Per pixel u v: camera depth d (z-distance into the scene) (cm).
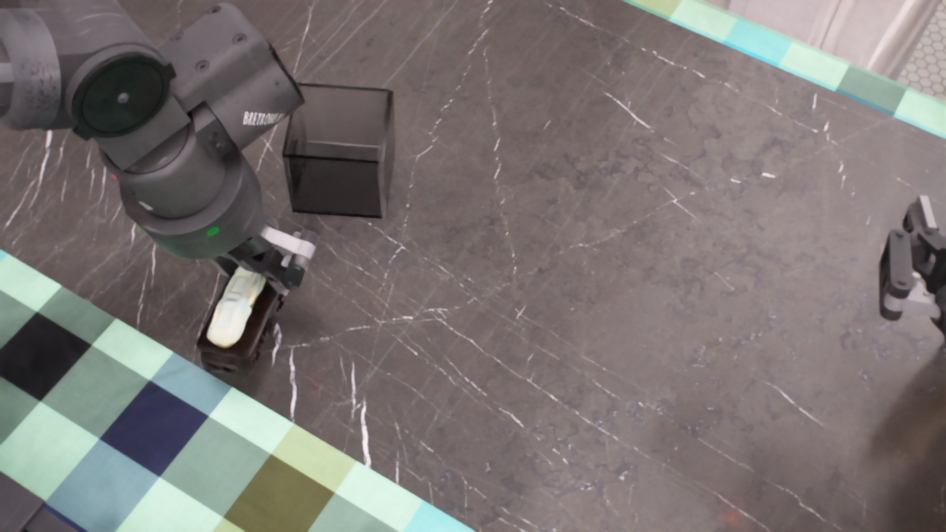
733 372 83.3
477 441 79.5
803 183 93.6
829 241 90.3
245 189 63.9
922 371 83.8
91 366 82.0
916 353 84.7
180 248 64.4
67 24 50.7
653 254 89.1
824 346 84.8
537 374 82.7
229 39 56.4
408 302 85.9
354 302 85.7
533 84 99.0
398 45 101.2
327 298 85.9
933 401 82.4
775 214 91.7
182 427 79.5
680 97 98.7
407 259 88.1
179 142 58.0
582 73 99.9
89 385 81.2
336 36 101.6
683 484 78.2
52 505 76.0
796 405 81.9
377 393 81.4
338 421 80.1
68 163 92.5
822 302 87.0
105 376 81.6
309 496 76.9
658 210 91.6
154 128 55.2
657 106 98.0
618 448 79.6
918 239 64.9
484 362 83.1
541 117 96.9
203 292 85.8
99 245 88.0
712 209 91.8
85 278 86.2
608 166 94.0
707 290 87.3
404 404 81.0
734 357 84.0
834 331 85.6
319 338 83.9
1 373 81.5
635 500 77.4
